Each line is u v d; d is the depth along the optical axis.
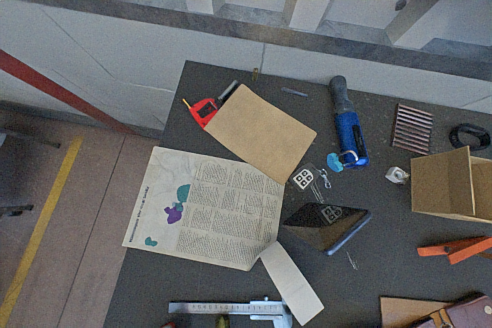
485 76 0.311
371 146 0.366
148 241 0.321
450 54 0.289
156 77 0.519
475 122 0.381
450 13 0.237
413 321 0.294
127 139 1.323
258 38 0.325
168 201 0.337
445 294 0.308
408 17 0.262
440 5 0.230
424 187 0.324
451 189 0.279
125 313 0.297
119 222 1.194
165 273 0.310
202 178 0.347
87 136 1.325
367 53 0.312
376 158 0.361
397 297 0.306
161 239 0.322
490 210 0.288
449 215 0.289
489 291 0.310
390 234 0.329
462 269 0.317
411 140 0.364
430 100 0.395
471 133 0.367
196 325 0.294
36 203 1.215
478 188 0.307
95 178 1.257
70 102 0.887
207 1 0.283
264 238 0.324
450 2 0.225
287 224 0.304
